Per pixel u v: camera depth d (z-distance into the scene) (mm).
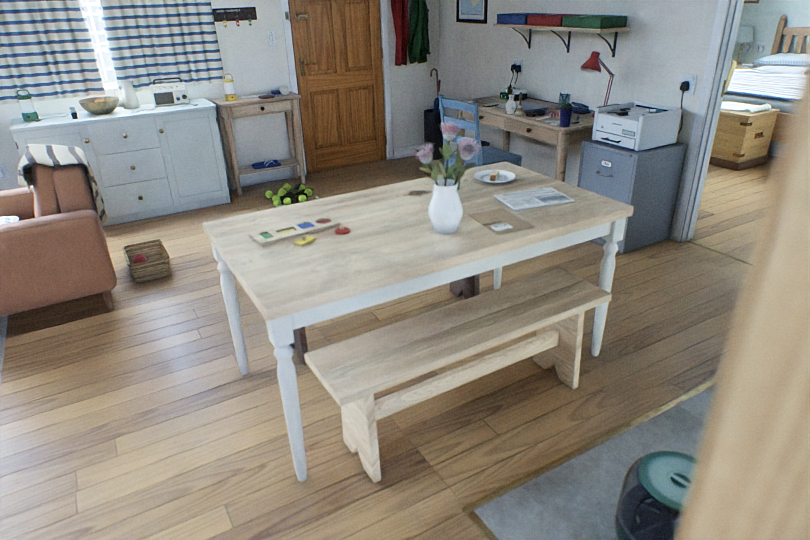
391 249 2082
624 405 2423
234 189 5213
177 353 2871
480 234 2182
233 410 2467
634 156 3488
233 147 4861
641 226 3749
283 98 4888
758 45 7191
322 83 5327
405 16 5383
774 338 394
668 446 2204
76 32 4199
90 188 3159
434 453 2206
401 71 5680
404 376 1929
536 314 2241
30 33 4048
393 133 5899
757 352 408
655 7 3637
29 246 2899
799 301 374
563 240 2320
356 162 5814
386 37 5453
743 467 441
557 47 4427
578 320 2386
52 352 2912
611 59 4022
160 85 4449
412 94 5838
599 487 2035
